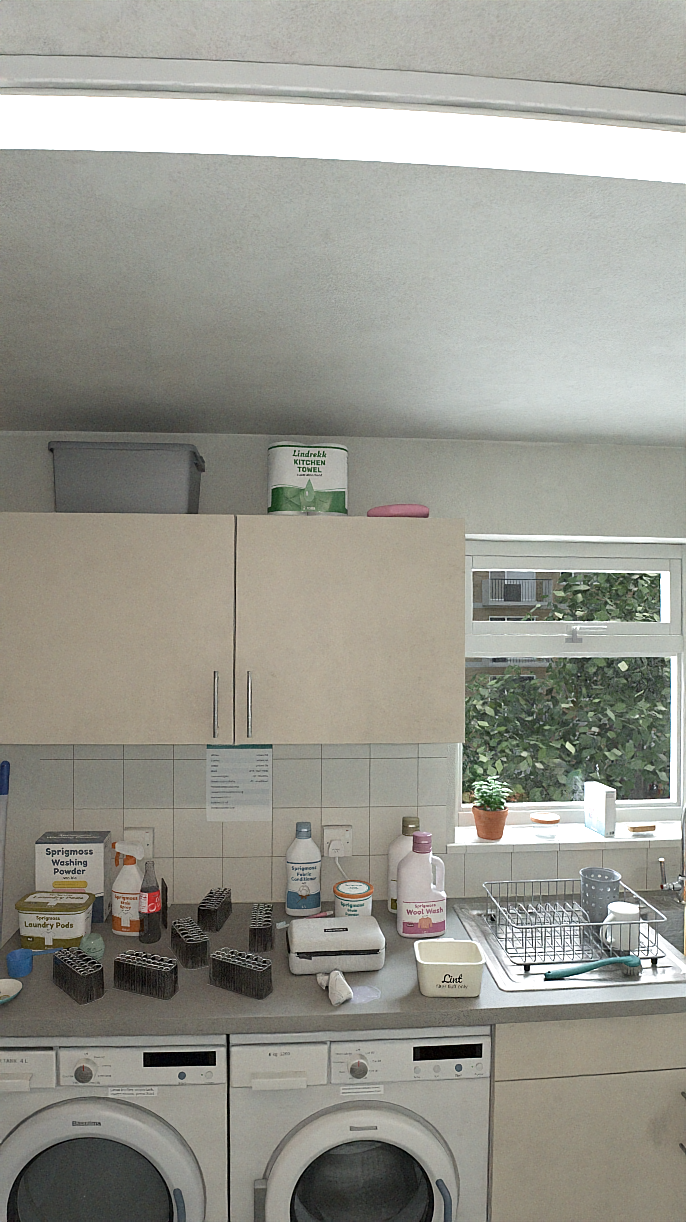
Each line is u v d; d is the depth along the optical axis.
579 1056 1.501
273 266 1.090
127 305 1.224
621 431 2.010
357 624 1.769
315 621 1.761
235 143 0.714
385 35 0.643
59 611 1.718
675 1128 1.514
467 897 2.084
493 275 1.112
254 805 2.049
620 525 2.154
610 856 2.122
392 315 1.266
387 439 2.108
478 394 1.703
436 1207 1.450
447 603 1.786
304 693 1.756
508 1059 1.490
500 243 1.015
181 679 1.735
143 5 0.607
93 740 1.717
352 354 1.454
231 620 1.747
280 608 1.756
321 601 1.764
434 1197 1.453
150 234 0.995
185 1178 1.412
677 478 2.170
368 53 0.665
